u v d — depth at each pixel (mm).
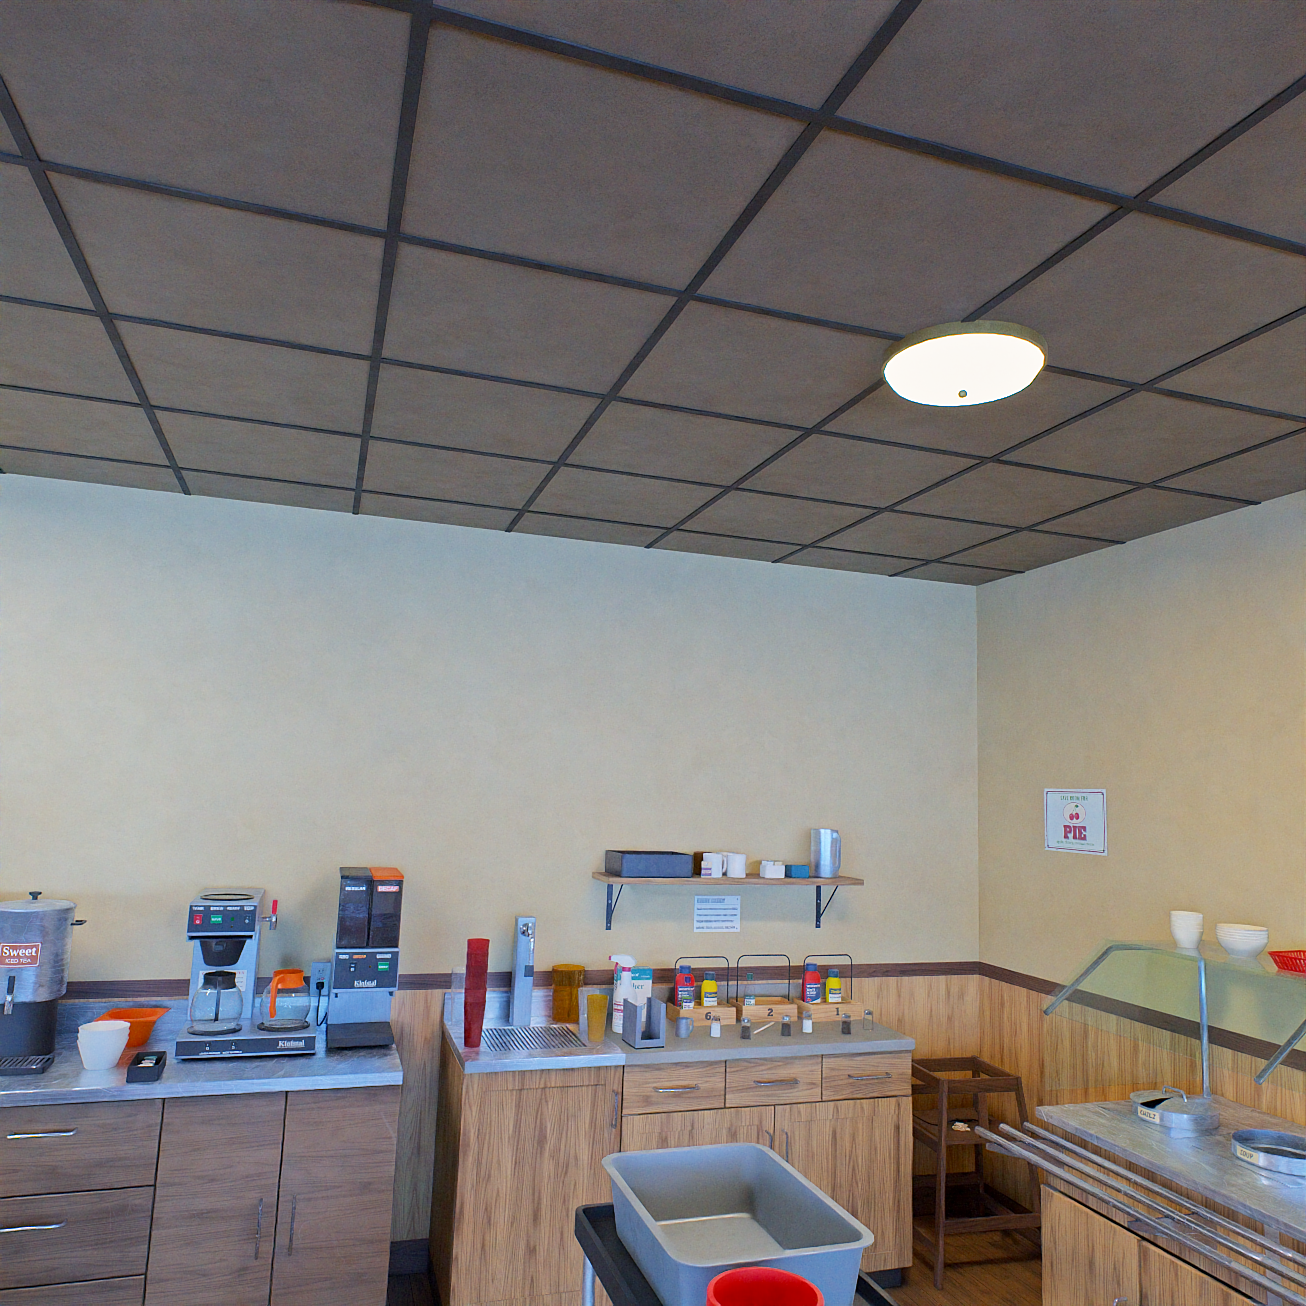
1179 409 2652
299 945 3734
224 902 3240
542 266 2032
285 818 3771
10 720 3522
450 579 4081
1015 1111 4342
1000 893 4551
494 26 1394
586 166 1707
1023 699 4506
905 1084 3791
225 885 3678
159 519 3757
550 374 2574
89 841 3555
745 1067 3596
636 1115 3452
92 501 3691
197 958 3424
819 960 4400
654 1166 2144
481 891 3970
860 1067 3740
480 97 1545
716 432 2945
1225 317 2149
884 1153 3729
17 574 3584
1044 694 4377
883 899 4536
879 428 2866
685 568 4421
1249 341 2254
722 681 4412
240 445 3215
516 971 3804
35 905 3171
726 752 4377
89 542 3671
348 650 3918
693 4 1348
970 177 1699
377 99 1558
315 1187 3038
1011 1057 4394
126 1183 2882
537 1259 3289
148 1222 2888
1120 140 1591
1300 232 1825
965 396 2371
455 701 4028
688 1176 2162
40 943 3146
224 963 3269
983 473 3224
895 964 4508
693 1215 2145
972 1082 3987
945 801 4703
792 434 2938
